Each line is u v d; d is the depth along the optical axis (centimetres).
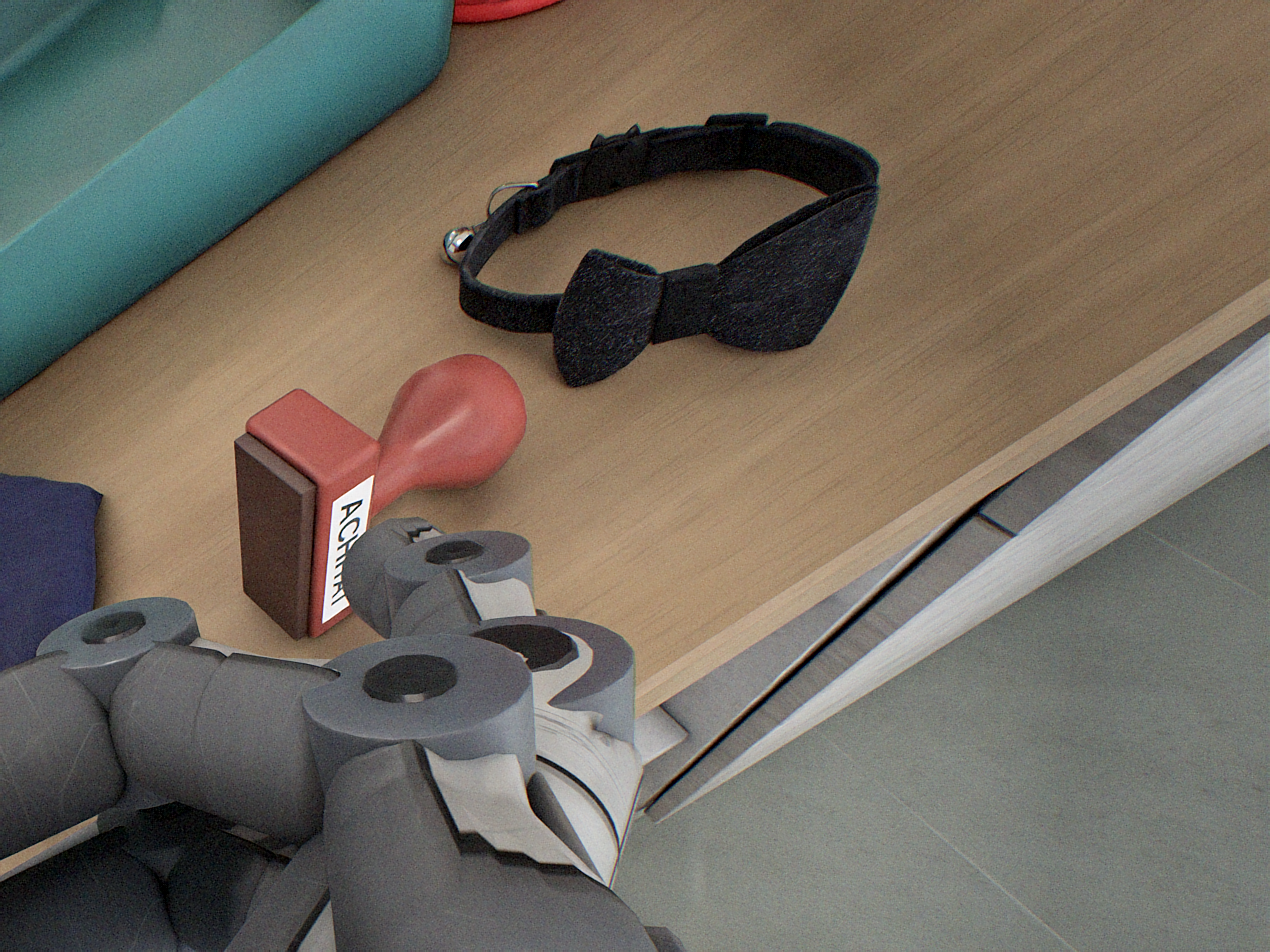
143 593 22.8
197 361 25.3
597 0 24.4
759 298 17.4
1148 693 80.6
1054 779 80.9
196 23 31.2
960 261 17.8
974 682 86.2
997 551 32.9
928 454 16.7
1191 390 24.3
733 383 18.7
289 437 15.8
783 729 59.0
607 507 18.8
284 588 18.5
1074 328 16.5
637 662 17.3
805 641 44.9
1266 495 82.6
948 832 82.5
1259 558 81.1
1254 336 22.4
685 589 17.5
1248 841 74.3
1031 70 18.7
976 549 33.6
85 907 8.3
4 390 27.2
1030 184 17.8
